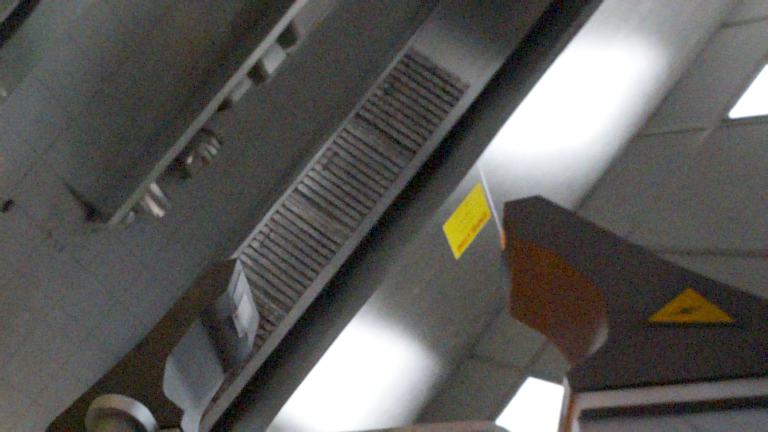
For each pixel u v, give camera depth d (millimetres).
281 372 2400
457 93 2510
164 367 141
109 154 2122
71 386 2381
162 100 2157
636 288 105
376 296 1666
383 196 2454
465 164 1726
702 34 2122
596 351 98
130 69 2054
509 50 2521
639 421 88
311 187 2480
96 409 117
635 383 90
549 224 130
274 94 2406
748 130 1857
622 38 1865
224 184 2431
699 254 1718
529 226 132
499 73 2642
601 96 1920
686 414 86
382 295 1679
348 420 1803
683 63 2124
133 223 2271
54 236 2120
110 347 2416
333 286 2516
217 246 2524
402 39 2559
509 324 2015
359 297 1685
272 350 2386
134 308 2411
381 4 2537
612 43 1846
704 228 1756
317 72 2482
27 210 2035
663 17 1947
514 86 2506
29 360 2241
